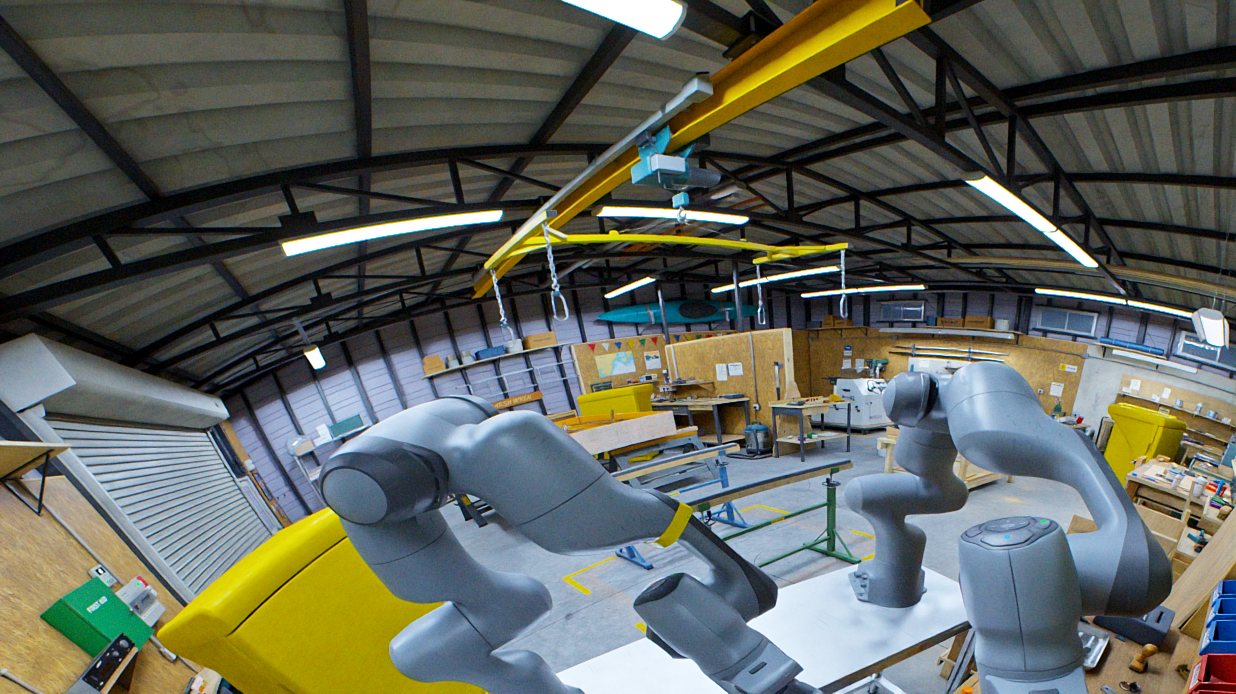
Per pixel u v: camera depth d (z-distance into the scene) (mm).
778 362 3829
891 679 1919
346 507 211
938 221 1937
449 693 1583
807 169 1032
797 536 2978
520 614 527
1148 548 274
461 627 475
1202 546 1894
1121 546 288
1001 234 2072
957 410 370
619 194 1198
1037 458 348
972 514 3303
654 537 407
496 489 281
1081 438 314
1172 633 902
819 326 6300
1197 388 3623
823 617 1004
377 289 1017
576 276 3351
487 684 558
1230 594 667
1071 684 292
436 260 1331
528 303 3380
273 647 765
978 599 291
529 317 3622
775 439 4501
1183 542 1964
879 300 5311
